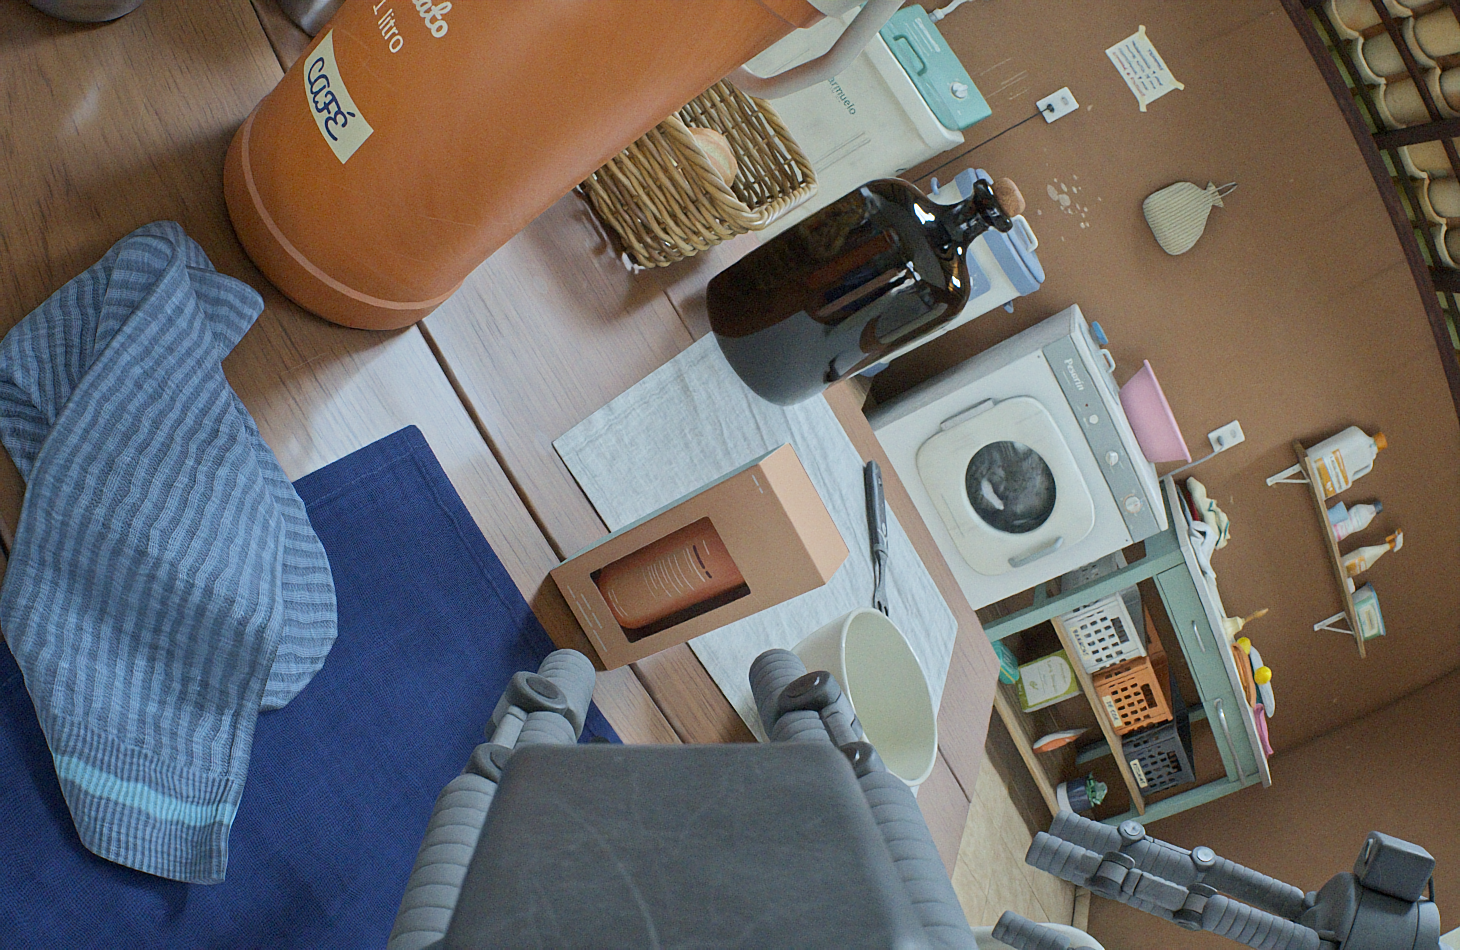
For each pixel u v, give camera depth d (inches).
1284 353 95.65
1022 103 97.60
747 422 22.12
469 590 12.57
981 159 102.15
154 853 6.78
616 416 17.60
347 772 9.56
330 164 10.15
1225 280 95.76
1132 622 104.59
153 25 10.69
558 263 18.21
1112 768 124.90
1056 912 106.95
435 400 13.65
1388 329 88.39
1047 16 92.10
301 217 10.69
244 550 8.64
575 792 2.66
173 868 6.90
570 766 2.84
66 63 8.97
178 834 7.15
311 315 12.05
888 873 2.23
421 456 12.87
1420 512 93.65
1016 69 96.21
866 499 26.30
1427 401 88.77
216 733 8.08
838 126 85.43
